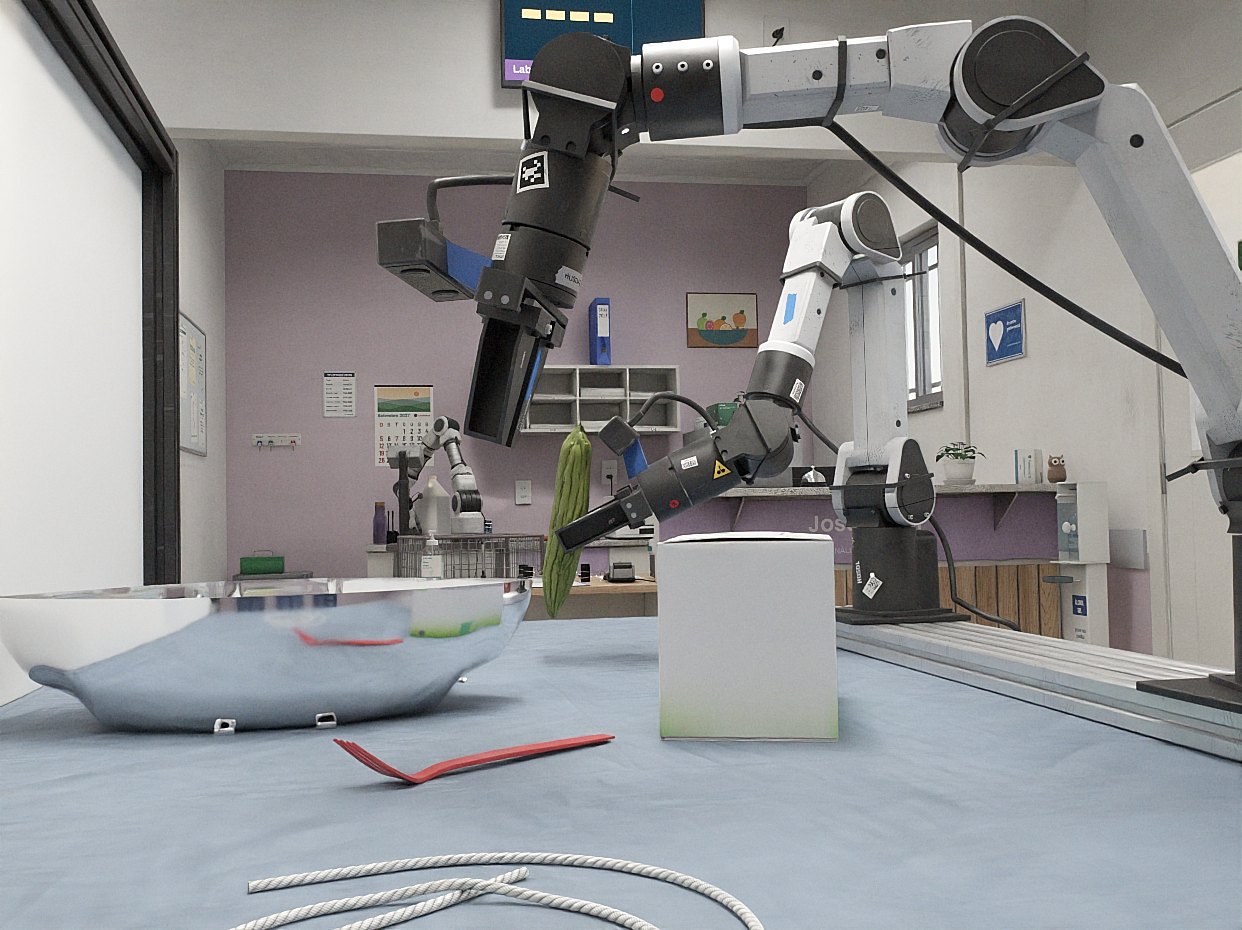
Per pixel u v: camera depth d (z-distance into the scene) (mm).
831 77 723
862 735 786
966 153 766
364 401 6267
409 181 6353
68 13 1084
